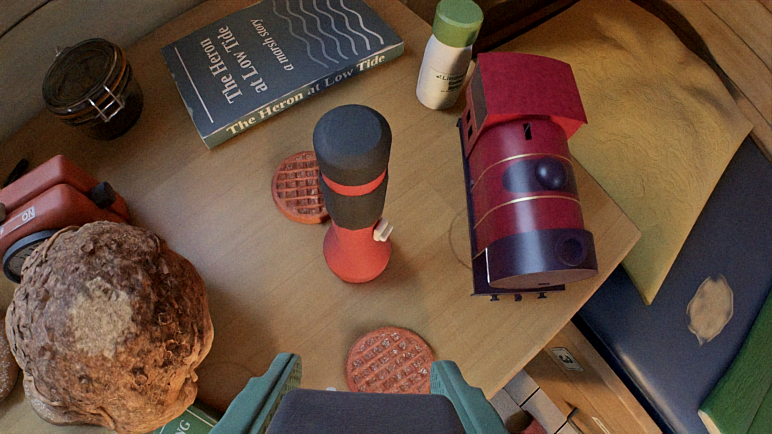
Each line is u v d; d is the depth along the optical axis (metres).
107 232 0.164
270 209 0.282
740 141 0.696
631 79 0.611
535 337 0.265
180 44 0.308
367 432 0.053
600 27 0.654
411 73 0.331
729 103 0.681
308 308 0.261
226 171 0.289
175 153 0.292
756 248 0.692
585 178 0.310
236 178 0.288
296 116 0.309
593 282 0.281
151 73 0.317
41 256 0.144
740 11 0.685
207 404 0.233
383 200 0.164
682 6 0.816
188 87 0.292
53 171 0.189
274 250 0.272
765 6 0.621
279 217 0.281
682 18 0.840
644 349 0.604
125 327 0.148
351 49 0.314
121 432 0.155
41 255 0.144
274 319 0.257
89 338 0.137
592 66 0.614
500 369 0.256
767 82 0.733
